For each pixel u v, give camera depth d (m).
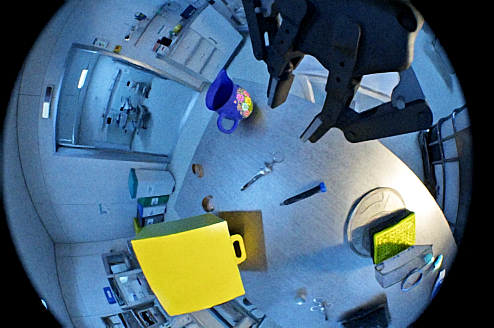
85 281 0.741
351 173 0.228
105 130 3.796
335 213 0.242
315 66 0.268
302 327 0.203
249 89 0.393
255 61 1.422
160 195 2.237
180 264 0.232
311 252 0.261
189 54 1.192
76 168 1.033
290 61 0.083
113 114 3.766
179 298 0.203
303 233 0.281
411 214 0.099
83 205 1.278
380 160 0.185
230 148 0.424
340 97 0.051
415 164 0.438
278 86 0.097
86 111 2.726
